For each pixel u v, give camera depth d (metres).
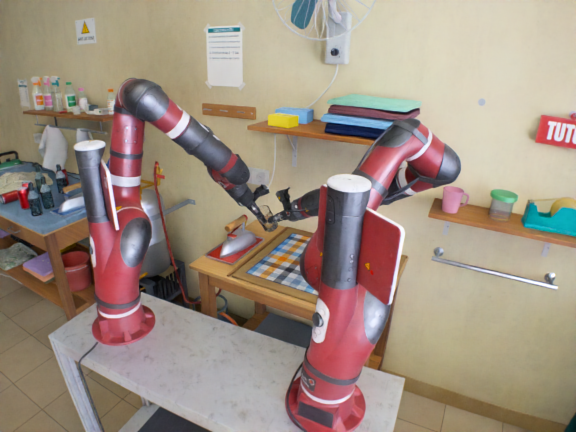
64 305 2.062
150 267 2.052
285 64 1.616
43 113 2.303
